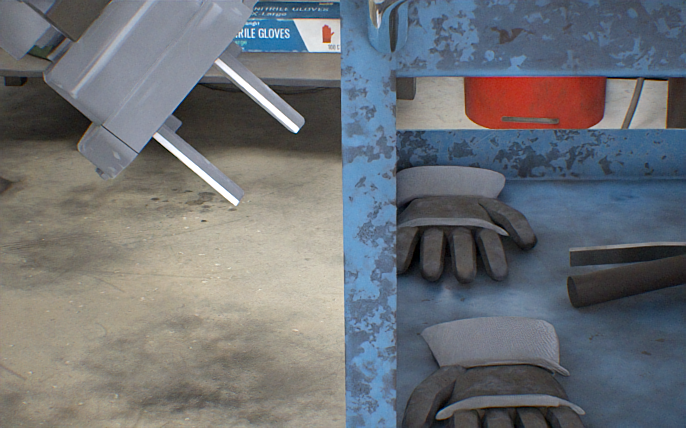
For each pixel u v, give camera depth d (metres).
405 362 1.535
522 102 3.461
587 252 1.693
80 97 0.936
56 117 3.623
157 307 2.778
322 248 2.984
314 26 3.390
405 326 1.601
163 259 2.950
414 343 1.569
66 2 0.831
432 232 1.730
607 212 1.842
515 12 1.133
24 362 2.607
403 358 1.543
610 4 1.130
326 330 2.696
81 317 2.748
